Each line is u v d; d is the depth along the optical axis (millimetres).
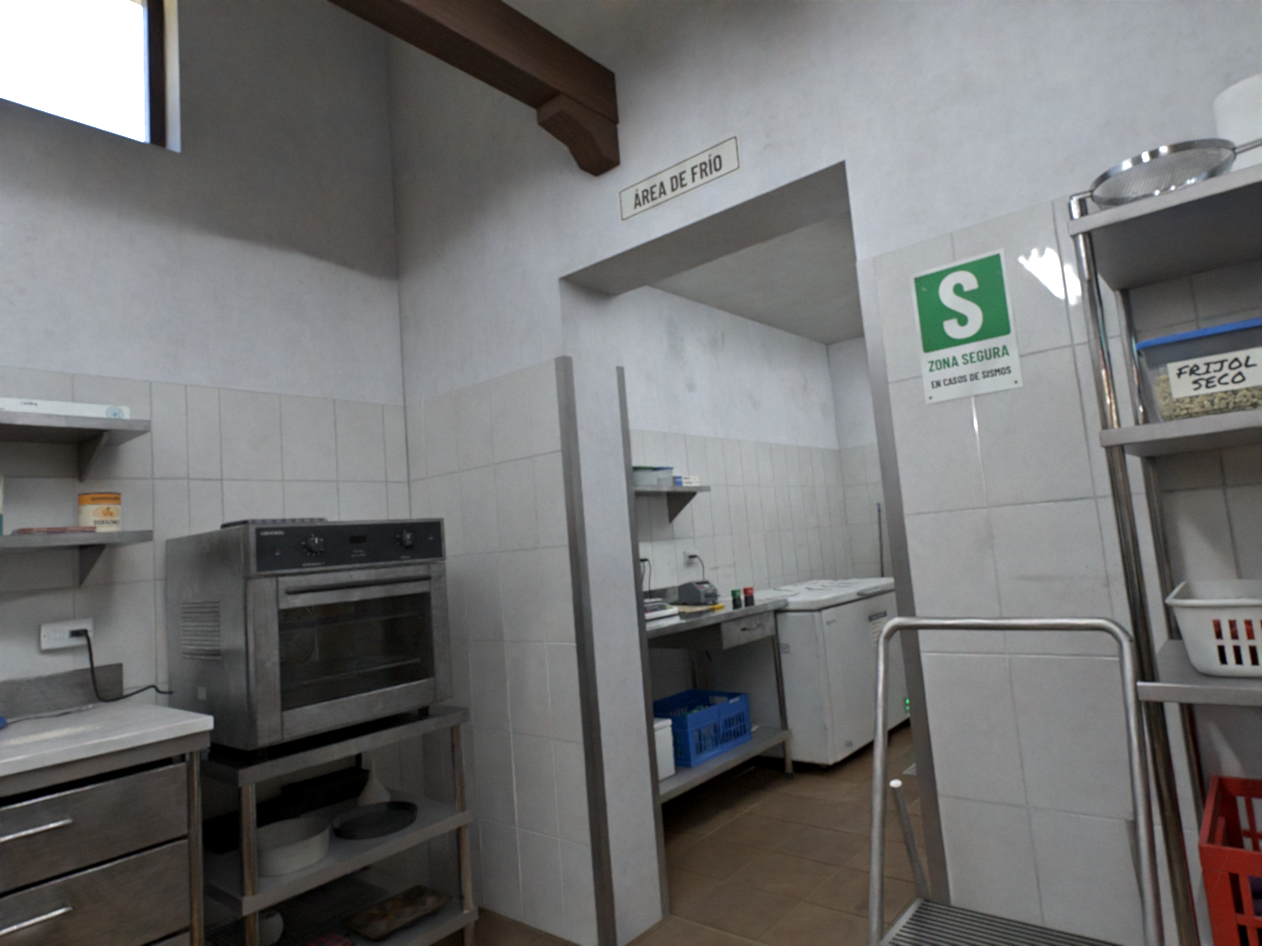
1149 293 1433
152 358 2349
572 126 2202
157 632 2258
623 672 2468
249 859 1801
